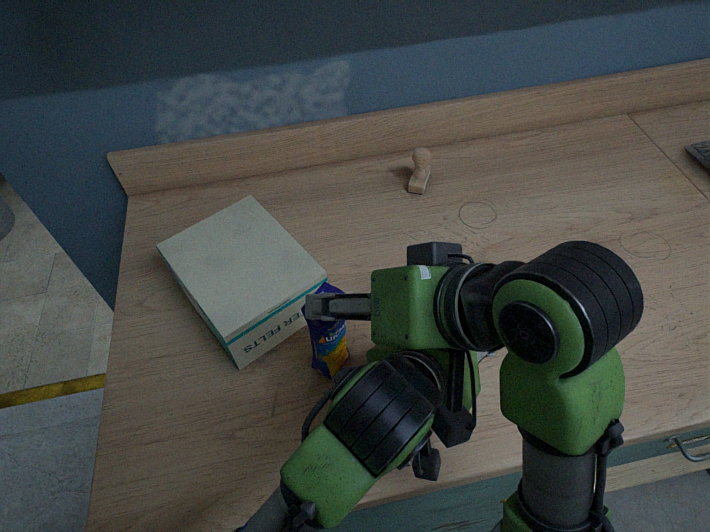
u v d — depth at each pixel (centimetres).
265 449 60.6
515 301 27.3
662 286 73.7
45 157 83.1
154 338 71.1
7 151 80.9
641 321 70.1
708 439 75.8
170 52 74.0
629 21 86.5
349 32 77.4
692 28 90.5
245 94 81.8
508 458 59.0
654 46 91.7
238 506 56.7
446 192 87.9
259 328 64.1
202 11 70.5
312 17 74.4
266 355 68.7
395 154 95.0
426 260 38.0
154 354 69.4
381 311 37.2
